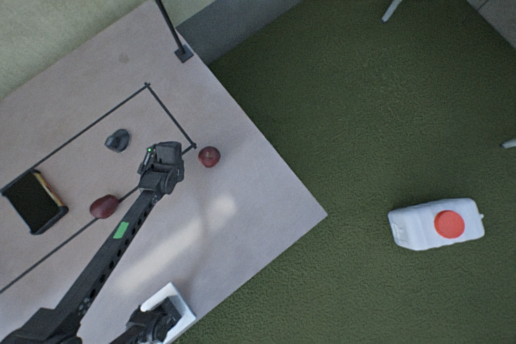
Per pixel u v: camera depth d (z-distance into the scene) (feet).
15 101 3.107
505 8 5.708
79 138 3.022
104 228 2.853
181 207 2.880
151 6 3.292
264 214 2.858
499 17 5.918
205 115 3.048
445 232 4.520
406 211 4.788
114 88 3.117
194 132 3.016
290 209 2.864
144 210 1.764
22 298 2.744
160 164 2.133
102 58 3.183
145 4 3.298
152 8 3.288
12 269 2.793
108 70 3.156
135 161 2.970
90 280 1.288
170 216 2.866
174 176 2.147
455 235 4.510
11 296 2.748
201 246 2.811
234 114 3.045
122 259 2.798
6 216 2.886
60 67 3.171
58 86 3.131
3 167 2.977
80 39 3.543
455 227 4.532
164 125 3.034
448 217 4.560
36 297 2.744
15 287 2.762
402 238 5.001
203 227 2.843
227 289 2.738
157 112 3.061
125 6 3.568
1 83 3.335
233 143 2.990
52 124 3.054
